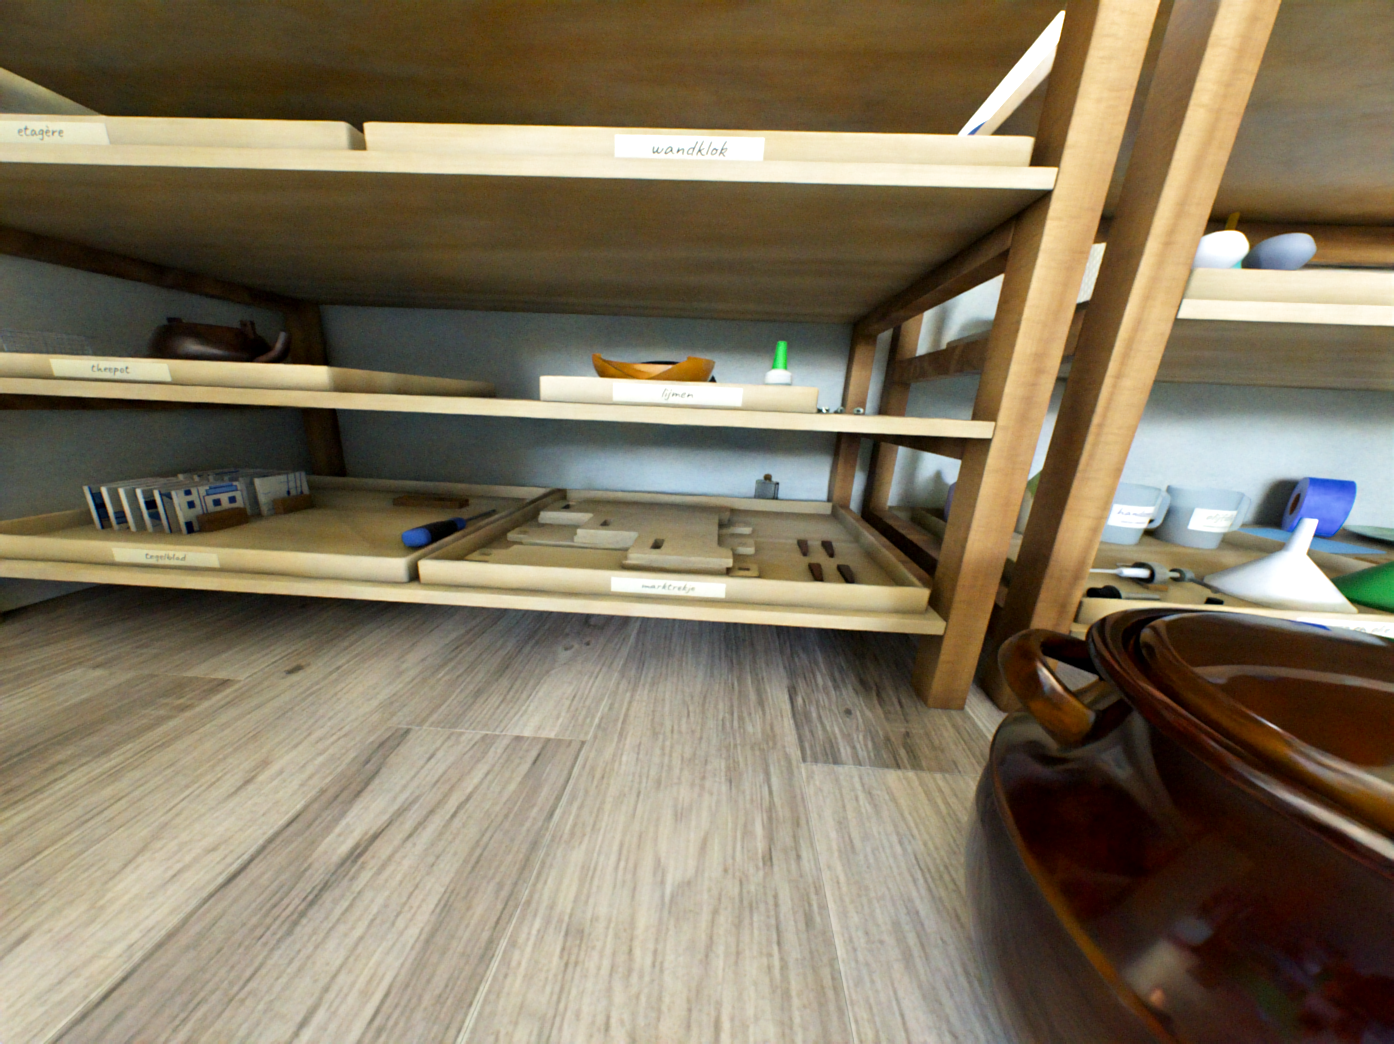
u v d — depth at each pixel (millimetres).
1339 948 110
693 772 371
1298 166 615
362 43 470
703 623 625
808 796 353
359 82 530
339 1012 218
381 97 556
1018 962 167
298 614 600
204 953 239
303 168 354
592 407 394
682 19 424
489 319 929
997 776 206
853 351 864
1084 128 322
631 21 428
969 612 431
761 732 420
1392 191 667
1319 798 114
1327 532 837
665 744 400
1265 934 120
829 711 453
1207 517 709
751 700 465
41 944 240
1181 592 529
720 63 476
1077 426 393
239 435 844
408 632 567
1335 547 781
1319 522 832
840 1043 215
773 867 297
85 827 303
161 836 299
